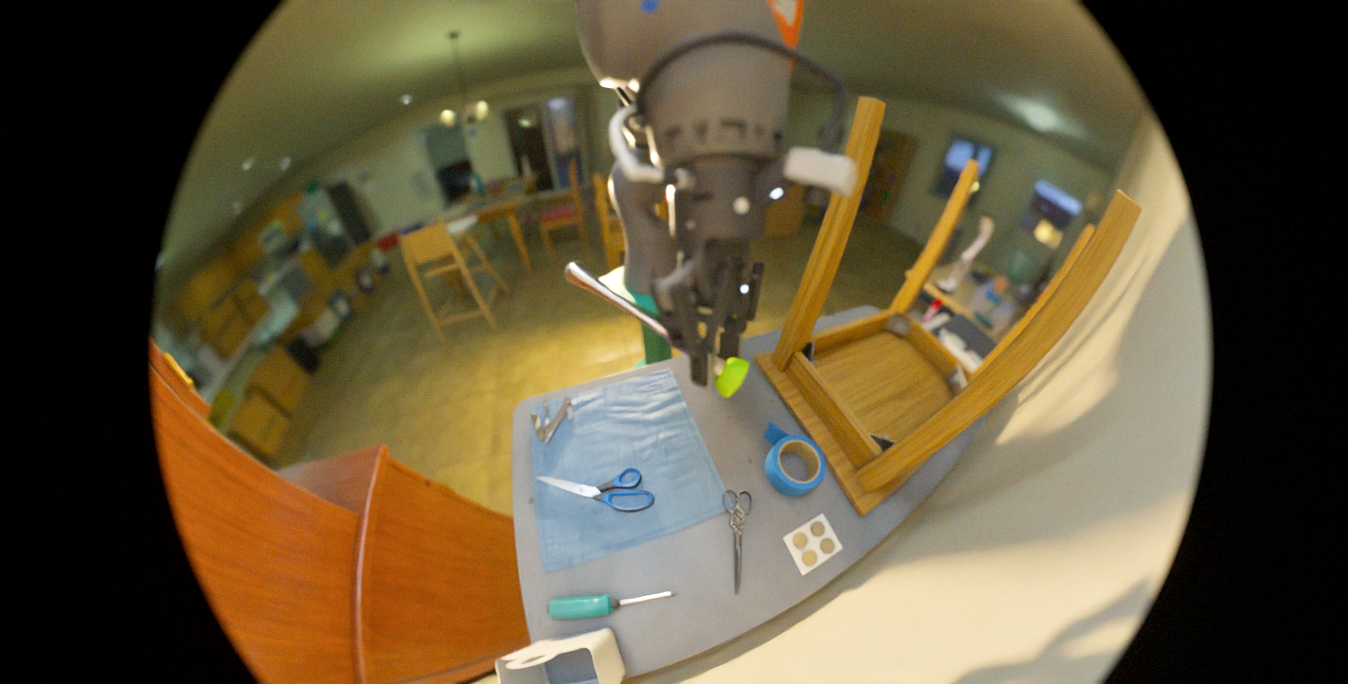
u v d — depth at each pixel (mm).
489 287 2291
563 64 2965
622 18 86
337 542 181
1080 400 159
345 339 1772
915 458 297
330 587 130
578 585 320
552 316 1947
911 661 96
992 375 188
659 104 125
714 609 304
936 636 102
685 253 175
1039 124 892
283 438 897
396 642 176
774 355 604
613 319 1920
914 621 139
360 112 1526
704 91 110
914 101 2721
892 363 624
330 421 1122
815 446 441
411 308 2100
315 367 1441
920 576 205
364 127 2115
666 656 256
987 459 351
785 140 5723
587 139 4385
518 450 471
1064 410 191
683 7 80
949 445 464
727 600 312
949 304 951
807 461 460
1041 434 218
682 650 262
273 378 895
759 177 144
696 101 115
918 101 2659
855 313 811
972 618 90
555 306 2039
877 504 383
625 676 232
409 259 1277
